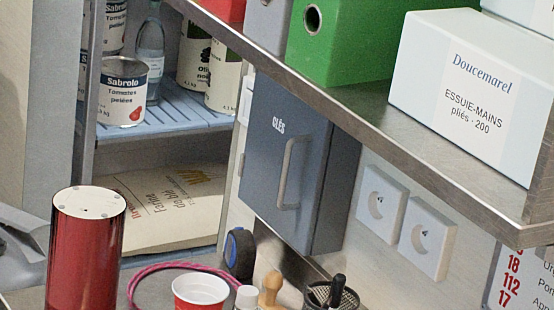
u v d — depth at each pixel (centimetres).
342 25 116.3
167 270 179.0
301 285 178.1
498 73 103.5
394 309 161.0
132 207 334.0
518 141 102.5
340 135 159.5
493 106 104.5
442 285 151.5
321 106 117.9
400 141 108.5
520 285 137.8
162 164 370.5
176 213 335.0
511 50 106.3
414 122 113.5
